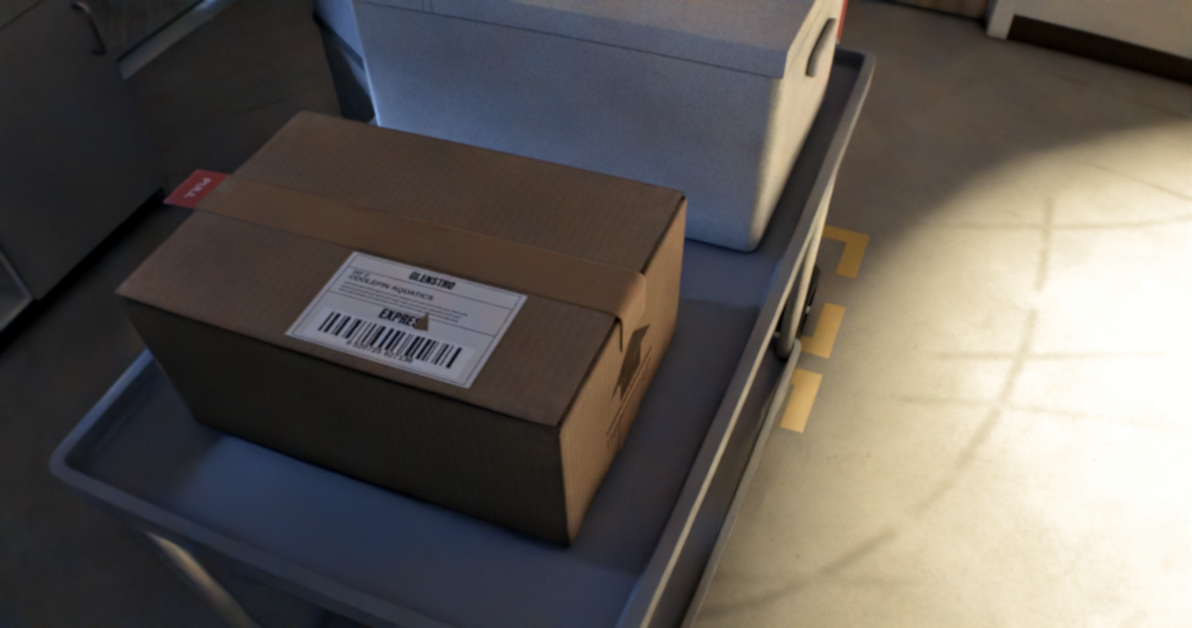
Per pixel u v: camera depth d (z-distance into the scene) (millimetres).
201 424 816
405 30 891
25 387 1836
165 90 2596
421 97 957
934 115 2482
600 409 676
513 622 689
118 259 2103
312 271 681
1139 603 1490
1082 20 2631
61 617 1483
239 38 2789
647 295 710
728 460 1556
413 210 726
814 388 1835
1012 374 1854
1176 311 1973
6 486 1666
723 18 797
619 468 785
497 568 721
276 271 681
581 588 709
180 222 2190
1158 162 2355
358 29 913
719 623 1497
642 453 796
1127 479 1670
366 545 734
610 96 865
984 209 2210
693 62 801
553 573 718
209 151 2385
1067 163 2343
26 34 1637
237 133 2438
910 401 1810
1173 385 1826
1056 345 1907
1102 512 1622
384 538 739
